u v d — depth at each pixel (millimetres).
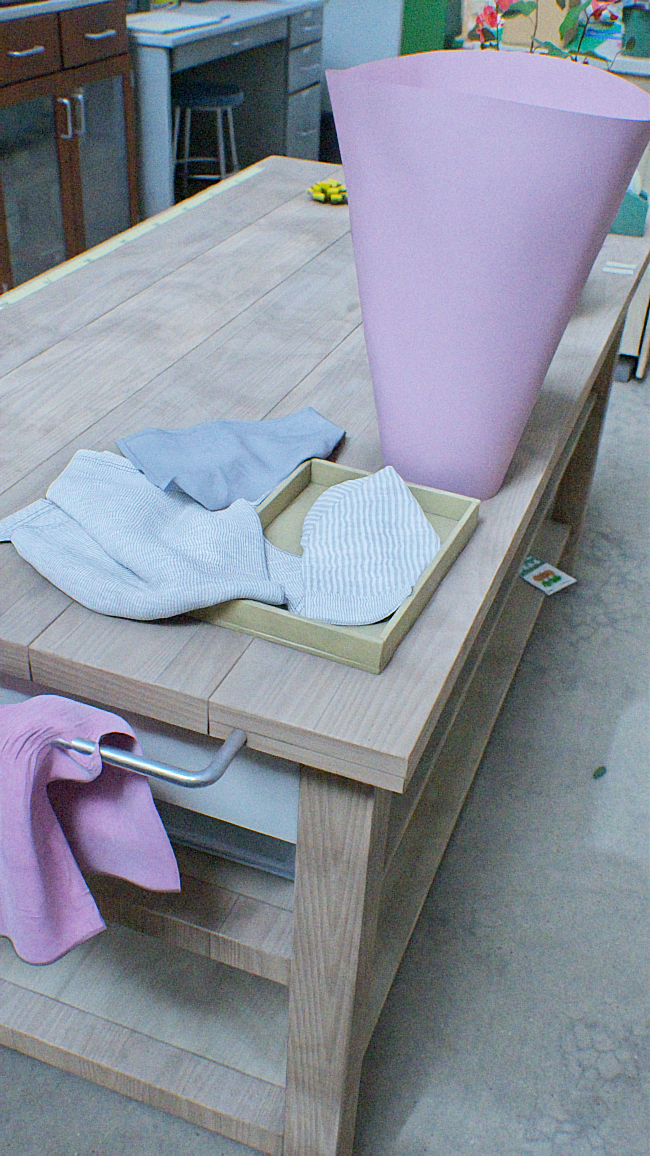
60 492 976
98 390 1210
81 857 876
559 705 1991
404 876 1435
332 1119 1070
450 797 1558
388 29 4723
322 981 963
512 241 853
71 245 3463
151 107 3649
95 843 858
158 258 1588
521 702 1992
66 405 1175
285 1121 1104
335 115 904
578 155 813
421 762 1200
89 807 854
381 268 924
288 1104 1085
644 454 2841
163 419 1159
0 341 1309
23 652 835
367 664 821
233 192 1897
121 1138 1295
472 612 896
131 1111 1323
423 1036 1426
